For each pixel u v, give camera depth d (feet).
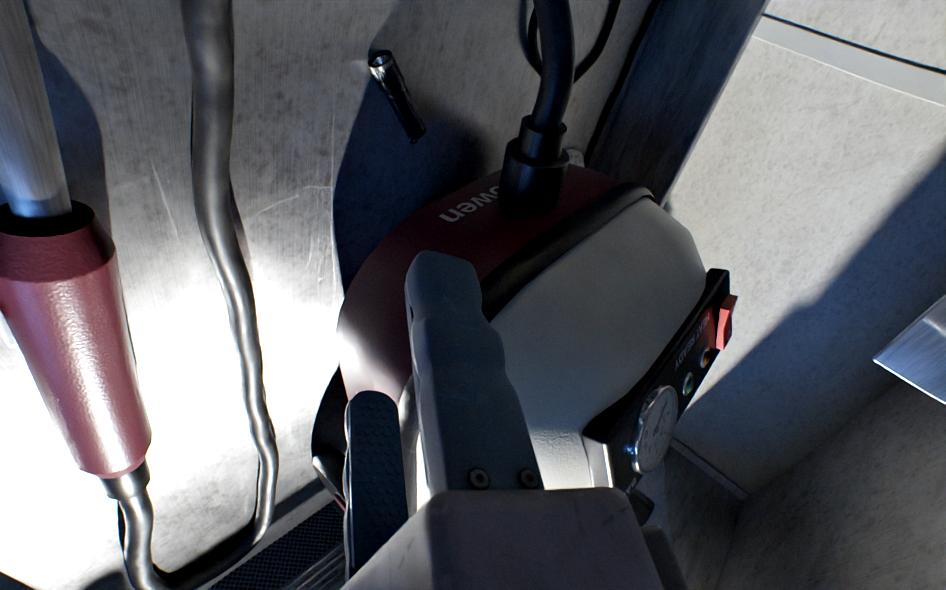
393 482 0.529
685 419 2.011
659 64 1.491
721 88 1.393
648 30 1.436
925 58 1.079
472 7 0.814
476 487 0.266
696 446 2.016
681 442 2.066
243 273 0.722
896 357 0.711
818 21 1.199
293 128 0.690
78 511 0.755
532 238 0.773
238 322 0.777
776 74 1.325
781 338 1.605
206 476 1.019
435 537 0.199
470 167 1.146
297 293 0.927
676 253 0.849
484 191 0.898
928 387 0.692
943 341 0.659
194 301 0.726
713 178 1.587
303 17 0.585
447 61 0.858
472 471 0.273
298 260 0.875
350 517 0.482
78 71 0.423
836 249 1.382
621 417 0.645
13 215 0.398
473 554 0.194
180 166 0.577
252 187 0.695
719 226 1.633
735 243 1.613
